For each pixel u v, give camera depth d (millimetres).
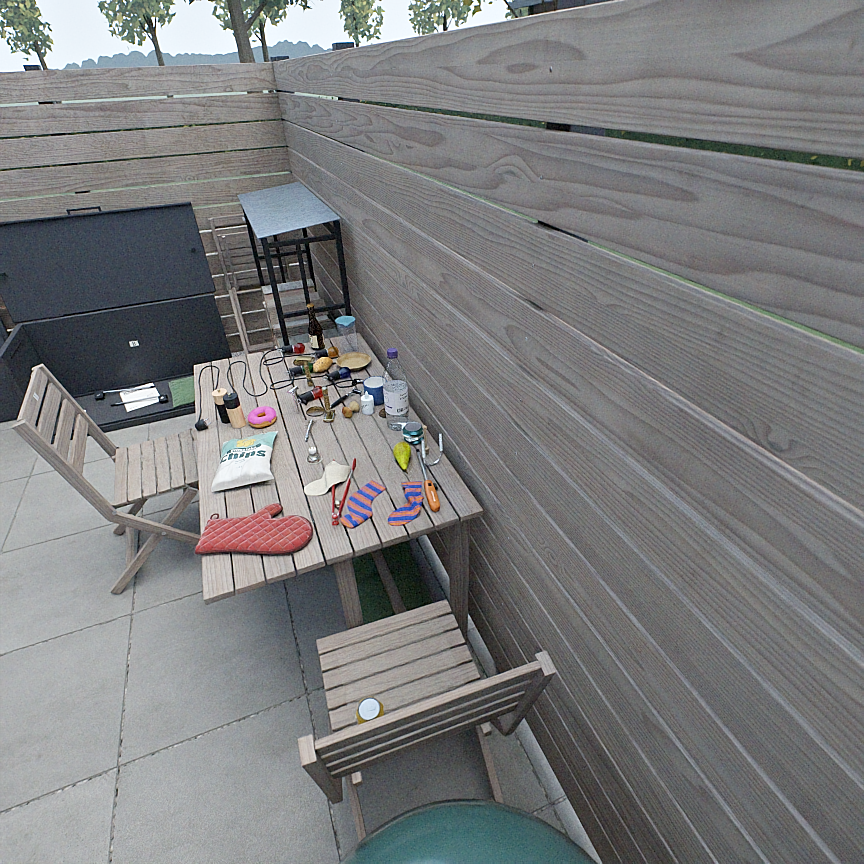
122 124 2885
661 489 769
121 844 1424
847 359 479
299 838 1421
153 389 3440
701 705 798
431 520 1393
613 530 905
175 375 3564
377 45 1384
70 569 2236
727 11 503
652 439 753
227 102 3008
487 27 887
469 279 1205
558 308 895
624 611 937
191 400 3251
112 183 3014
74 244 3018
